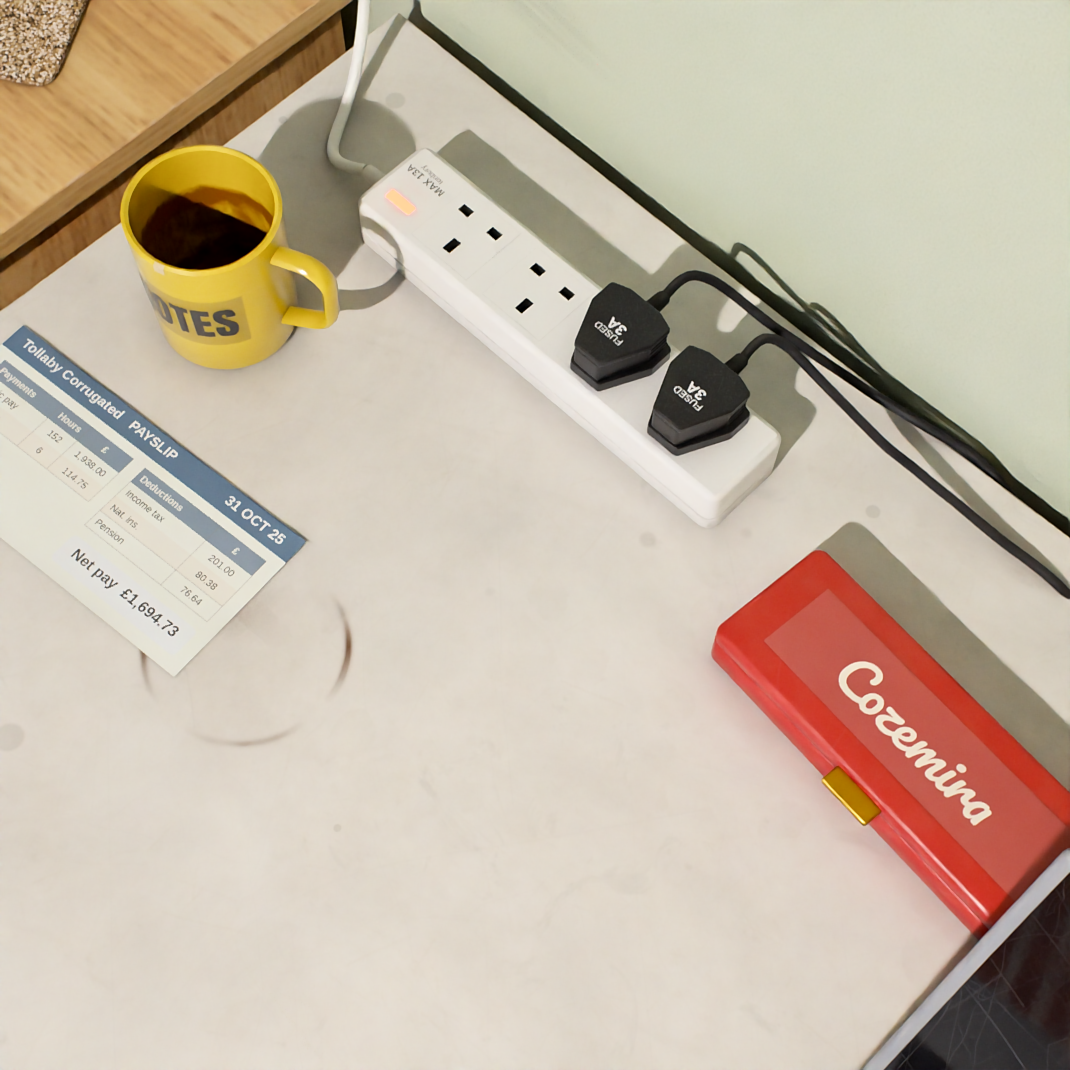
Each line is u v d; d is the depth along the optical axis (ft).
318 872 2.794
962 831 2.725
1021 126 2.560
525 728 2.904
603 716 2.916
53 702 2.913
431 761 2.877
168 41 3.523
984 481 3.122
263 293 3.028
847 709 2.809
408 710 2.915
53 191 3.361
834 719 2.802
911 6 2.560
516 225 3.204
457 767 2.873
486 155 3.418
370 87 3.485
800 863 2.813
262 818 2.831
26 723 2.896
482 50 3.537
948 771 2.767
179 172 3.054
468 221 3.206
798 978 2.735
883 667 2.842
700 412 2.933
